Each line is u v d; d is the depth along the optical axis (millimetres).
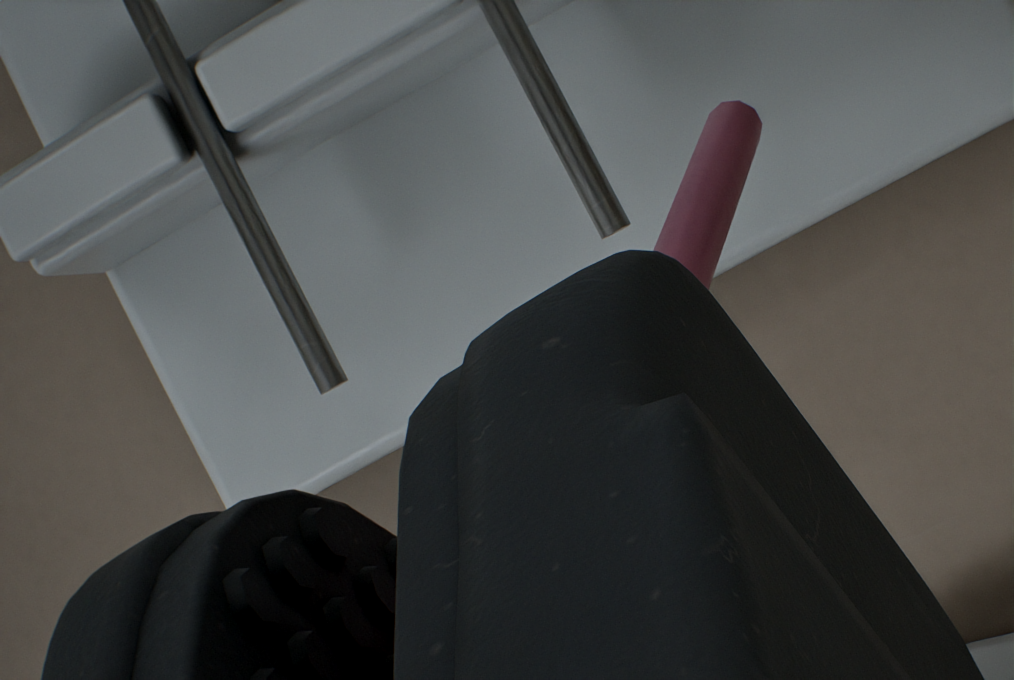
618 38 216
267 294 222
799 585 69
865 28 214
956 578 228
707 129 138
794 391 227
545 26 217
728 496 67
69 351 233
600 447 70
